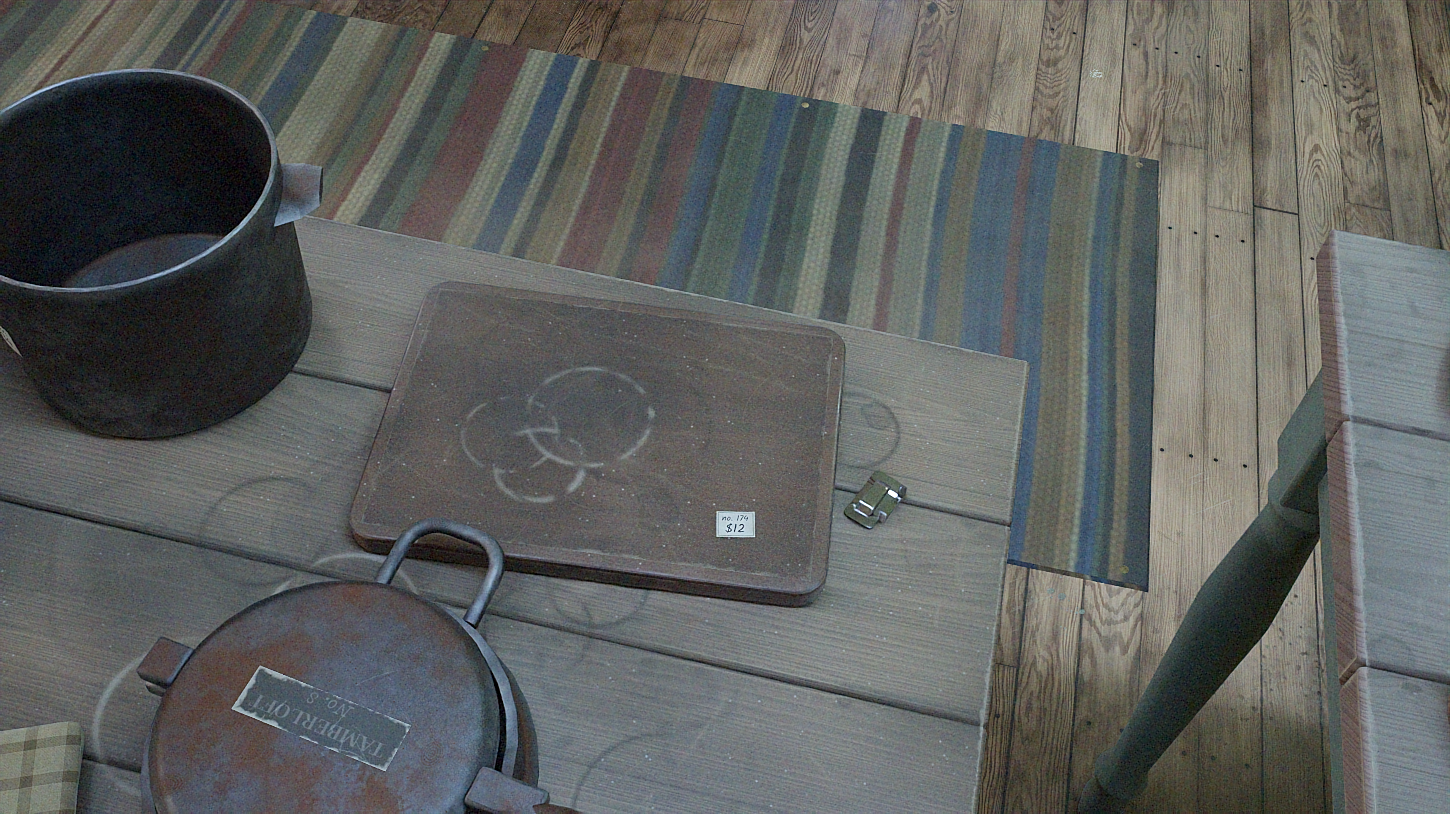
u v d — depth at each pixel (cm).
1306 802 145.0
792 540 86.4
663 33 219.2
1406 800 62.6
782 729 80.5
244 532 86.8
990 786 144.4
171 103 92.6
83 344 82.4
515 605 84.6
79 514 87.2
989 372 98.0
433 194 193.7
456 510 86.5
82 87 90.3
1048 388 177.5
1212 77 219.4
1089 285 189.1
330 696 72.2
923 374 97.6
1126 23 227.0
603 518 86.7
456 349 94.5
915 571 87.6
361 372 95.2
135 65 207.6
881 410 95.4
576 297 98.0
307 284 96.0
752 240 191.2
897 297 186.0
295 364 95.4
